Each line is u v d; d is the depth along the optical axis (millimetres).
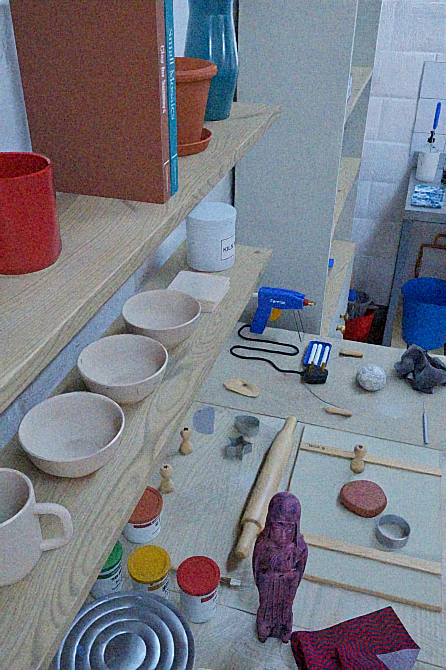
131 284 1186
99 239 653
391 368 1644
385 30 2742
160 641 894
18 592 639
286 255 1789
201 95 875
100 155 731
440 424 1455
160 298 1065
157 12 632
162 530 1192
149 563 1024
